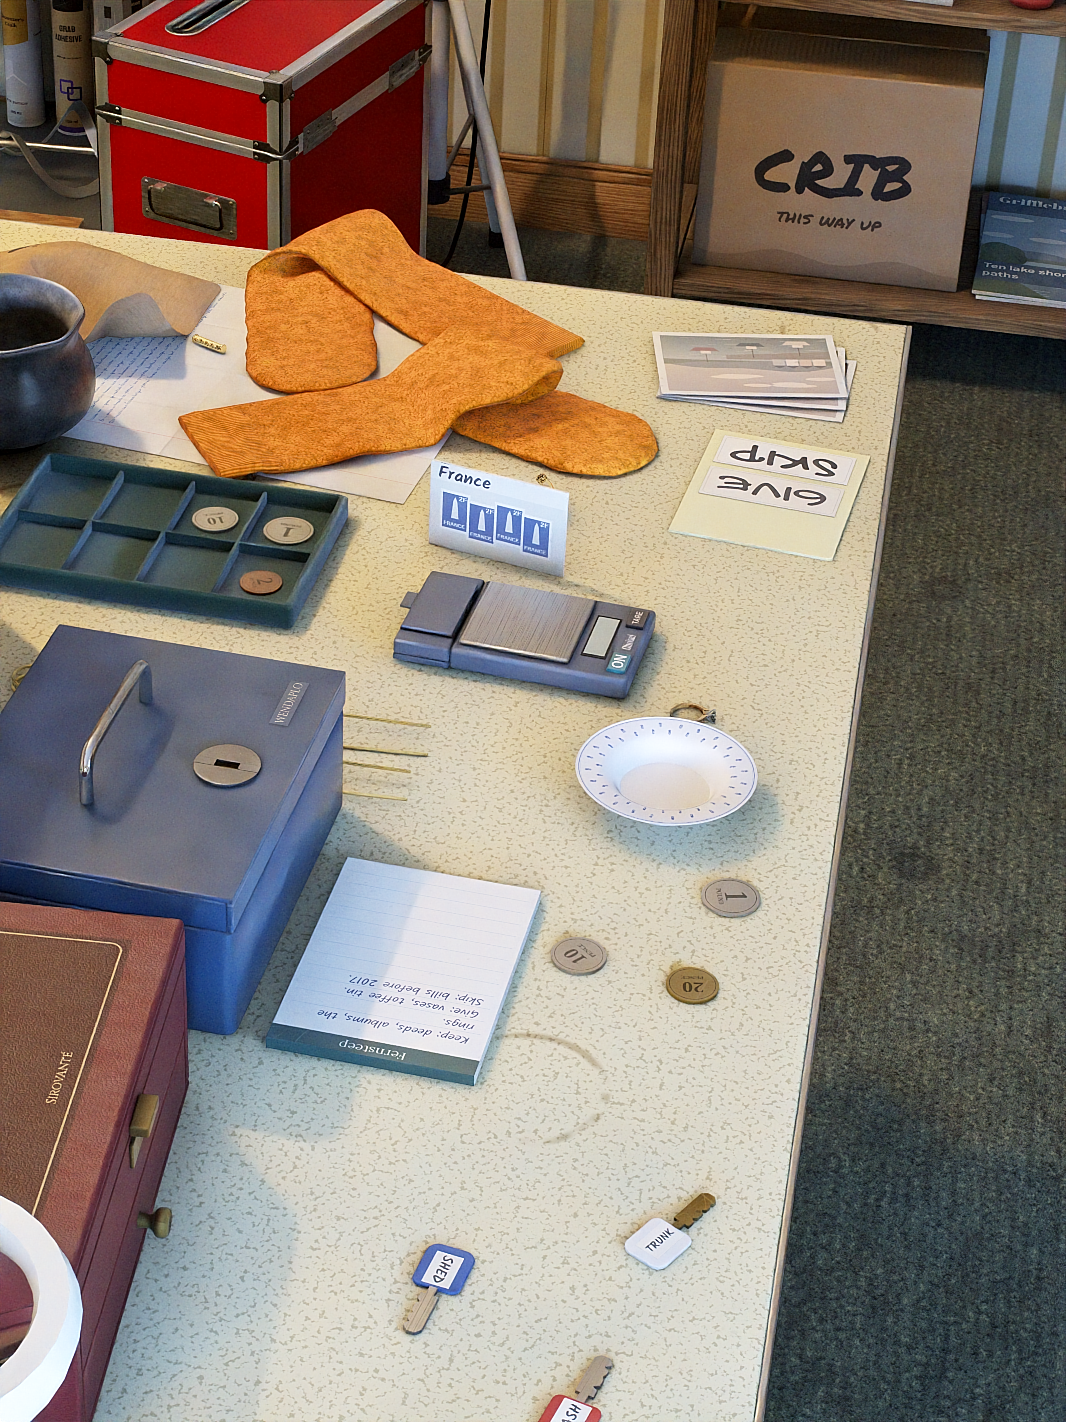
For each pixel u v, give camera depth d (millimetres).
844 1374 2266
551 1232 1338
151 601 1742
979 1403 2248
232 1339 1276
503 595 1738
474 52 3427
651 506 1867
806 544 1834
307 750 1488
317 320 2036
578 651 1699
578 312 2082
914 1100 2526
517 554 1797
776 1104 1415
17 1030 1280
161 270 2066
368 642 1726
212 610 1736
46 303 1899
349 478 1878
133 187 3156
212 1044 1432
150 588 1737
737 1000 1476
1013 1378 2271
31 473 1836
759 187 3462
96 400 1946
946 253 3475
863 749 2949
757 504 1871
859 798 2881
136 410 1937
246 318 2042
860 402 1992
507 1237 1334
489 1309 1297
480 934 1499
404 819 1587
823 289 3496
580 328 2062
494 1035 1447
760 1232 1344
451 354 1956
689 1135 1394
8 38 3778
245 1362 1266
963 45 3452
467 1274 1311
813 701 1696
